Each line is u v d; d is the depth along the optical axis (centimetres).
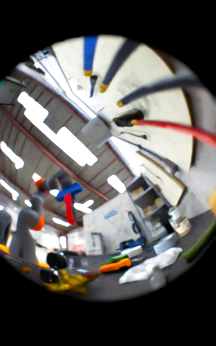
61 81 48.5
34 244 19.9
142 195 111.8
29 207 1051.6
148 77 6.7
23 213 28.8
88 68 5.8
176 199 40.1
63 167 696.4
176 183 32.0
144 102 16.6
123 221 185.1
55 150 666.3
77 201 1019.8
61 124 561.7
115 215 216.2
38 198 51.1
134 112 24.4
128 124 27.6
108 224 208.0
